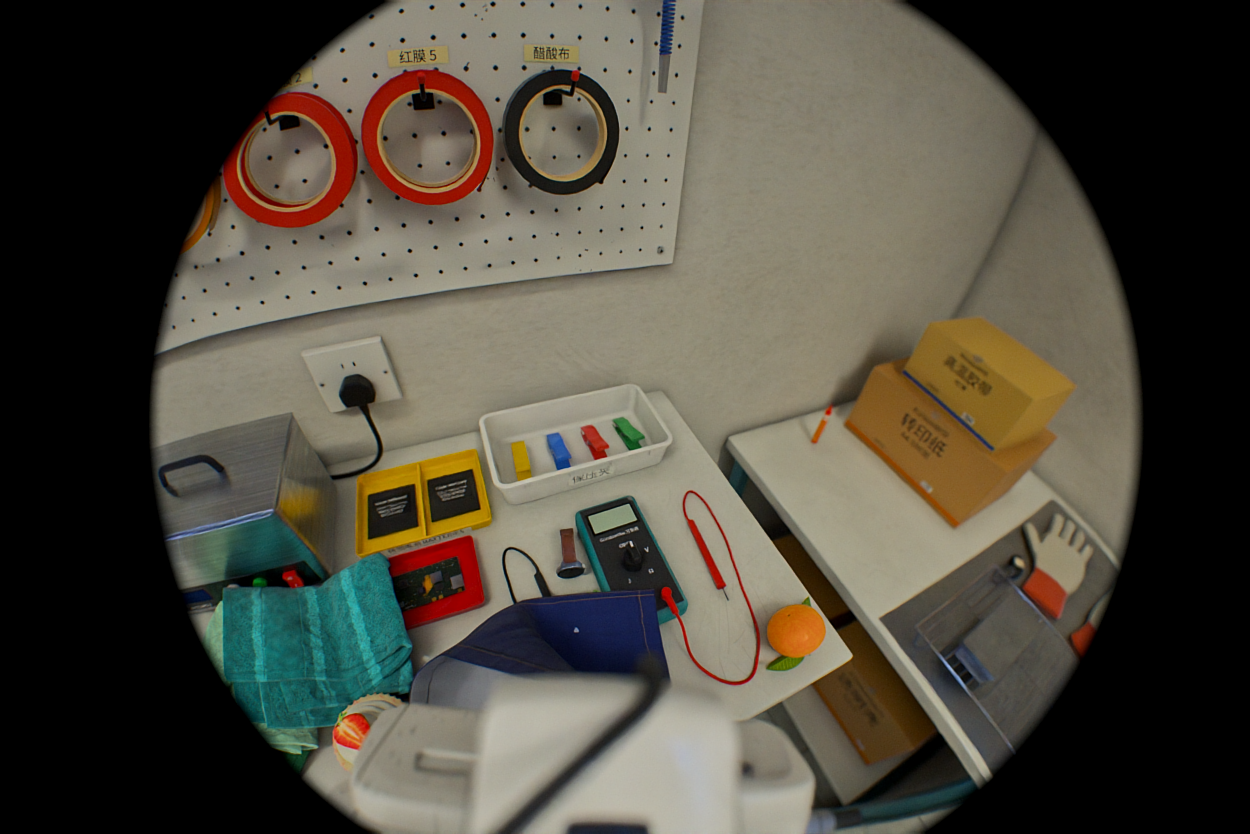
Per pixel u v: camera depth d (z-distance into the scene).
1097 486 0.734
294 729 0.287
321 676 0.325
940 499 0.749
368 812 0.125
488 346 0.531
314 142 0.312
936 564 0.681
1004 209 0.778
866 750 0.889
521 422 0.587
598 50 0.358
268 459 0.370
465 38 0.311
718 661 0.405
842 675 0.919
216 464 0.347
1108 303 0.647
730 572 0.477
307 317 0.415
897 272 0.767
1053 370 0.648
